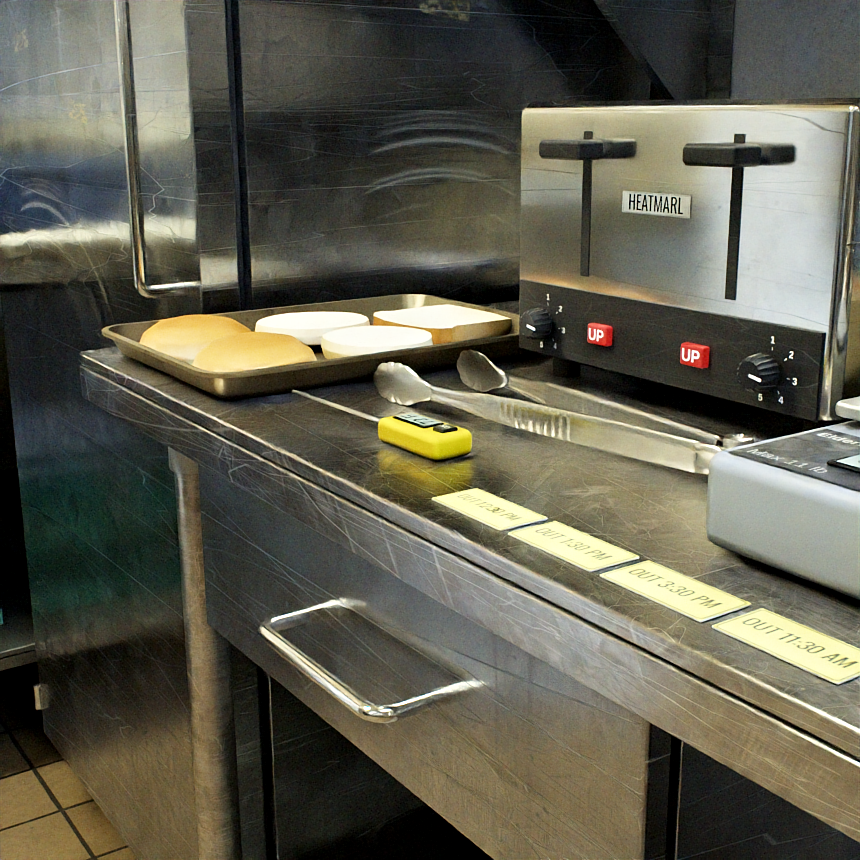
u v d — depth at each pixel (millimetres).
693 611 489
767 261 714
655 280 794
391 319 1042
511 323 1055
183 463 1022
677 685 469
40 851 1876
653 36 1298
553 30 1310
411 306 1169
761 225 714
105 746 1655
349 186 1209
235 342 883
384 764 711
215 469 821
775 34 1275
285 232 1180
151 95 1173
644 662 483
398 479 671
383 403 844
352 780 1375
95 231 1368
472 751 628
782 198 698
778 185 699
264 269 1175
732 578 527
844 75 1213
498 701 600
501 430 772
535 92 1314
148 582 1400
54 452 1644
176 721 1393
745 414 807
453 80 1252
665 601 499
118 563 1483
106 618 1560
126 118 1111
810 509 499
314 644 766
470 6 1244
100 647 1603
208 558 894
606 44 1356
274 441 750
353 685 729
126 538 1443
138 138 1218
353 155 1204
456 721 636
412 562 622
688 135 751
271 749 1305
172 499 1293
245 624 855
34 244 1574
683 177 760
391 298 1163
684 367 781
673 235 774
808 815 593
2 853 1872
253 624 843
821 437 562
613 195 815
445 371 946
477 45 1259
